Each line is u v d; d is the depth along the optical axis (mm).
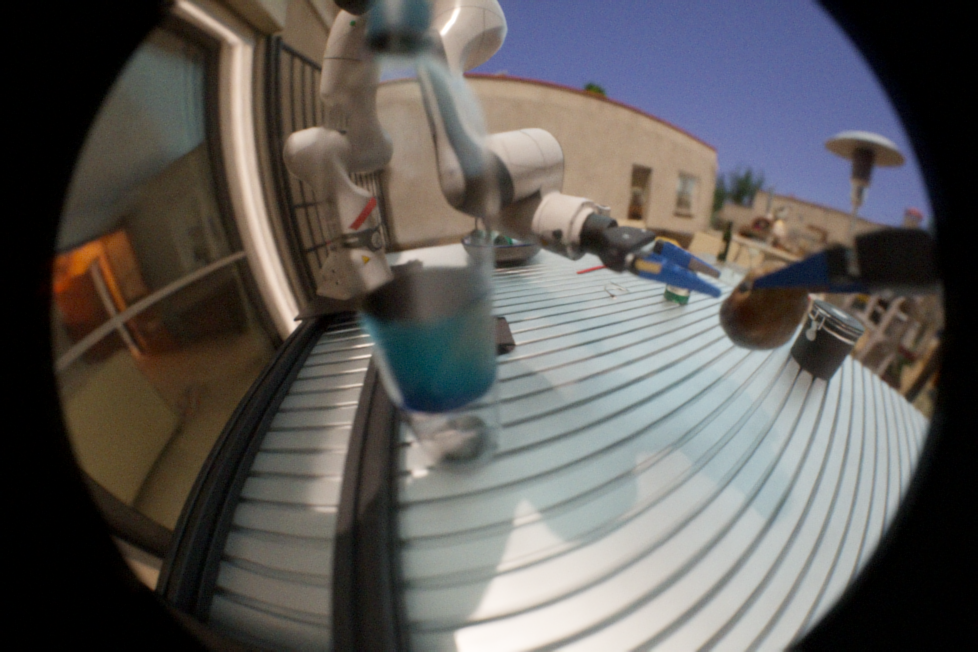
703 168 4664
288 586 59
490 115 3166
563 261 767
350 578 70
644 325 392
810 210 2253
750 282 130
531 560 118
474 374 124
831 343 149
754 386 214
